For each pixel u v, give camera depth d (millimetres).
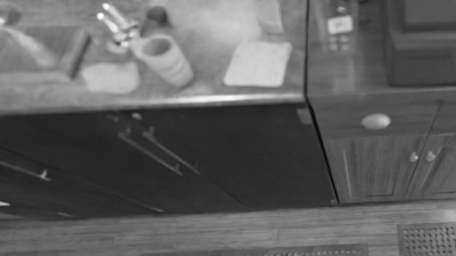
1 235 1475
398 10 547
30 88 630
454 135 845
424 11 500
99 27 700
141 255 1423
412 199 1402
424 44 516
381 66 643
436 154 956
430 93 629
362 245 1427
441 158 993
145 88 627
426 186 1247
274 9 672
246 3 726
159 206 1313
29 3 736
